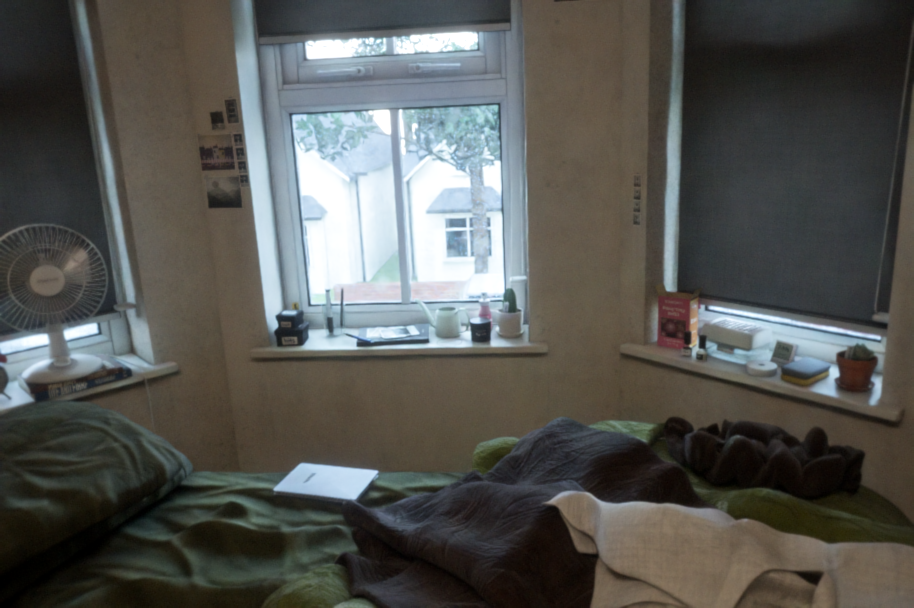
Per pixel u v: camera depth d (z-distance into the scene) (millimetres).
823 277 1693
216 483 1600
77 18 1811
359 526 1254
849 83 1570
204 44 1923
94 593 1209
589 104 1880
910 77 1481
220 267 2076
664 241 1961
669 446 1429
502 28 1956
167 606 1182
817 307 1717
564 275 1999
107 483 1312
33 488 1252
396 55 2091
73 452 1353
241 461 2229
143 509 1471
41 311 1899
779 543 894
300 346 2103
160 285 1983
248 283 2081
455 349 2035
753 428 1396
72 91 1869
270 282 2143
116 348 2094
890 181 1548
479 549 1016
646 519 911
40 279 1721
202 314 2078
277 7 1996
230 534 1364
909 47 1472
